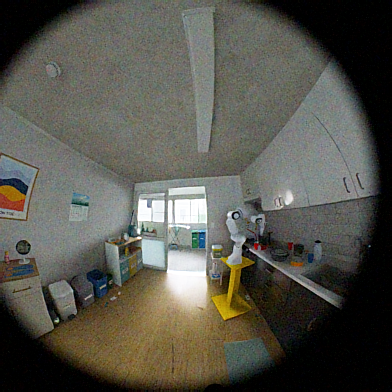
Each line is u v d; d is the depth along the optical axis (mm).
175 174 1968
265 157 967
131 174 1946
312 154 296
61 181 782
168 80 406
